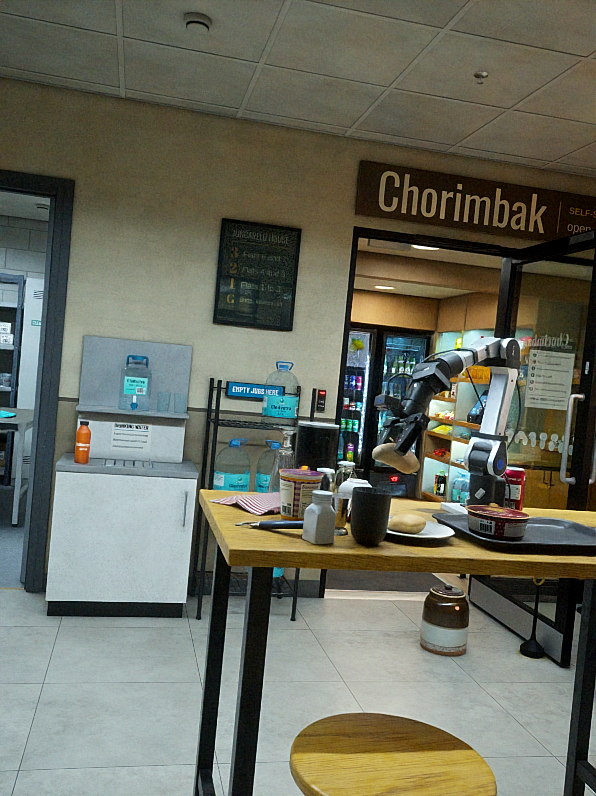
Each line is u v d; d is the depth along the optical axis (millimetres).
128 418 3761
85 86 3700
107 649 3187
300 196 4035
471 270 5691
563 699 3119
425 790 1118
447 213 4198
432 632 3496
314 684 3022
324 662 3262
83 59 3367
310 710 2788
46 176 3738
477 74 3121
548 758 2603
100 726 2528
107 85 3652
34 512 3822
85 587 3492
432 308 8033
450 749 1248
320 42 2964
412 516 1526
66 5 2866
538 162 4228
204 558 3646
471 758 1223
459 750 1246
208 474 4018
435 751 1238
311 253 4067
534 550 1496
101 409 3673
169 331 3926
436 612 3486
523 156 4145
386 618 3944
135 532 3527
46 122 3734
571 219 4367
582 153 4011
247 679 1340
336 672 3165
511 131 3768
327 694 2940
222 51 3135
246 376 4030
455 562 1383
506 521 1546
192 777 2270
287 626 3676
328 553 1328
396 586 4564
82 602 3552
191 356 3959
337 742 1235
